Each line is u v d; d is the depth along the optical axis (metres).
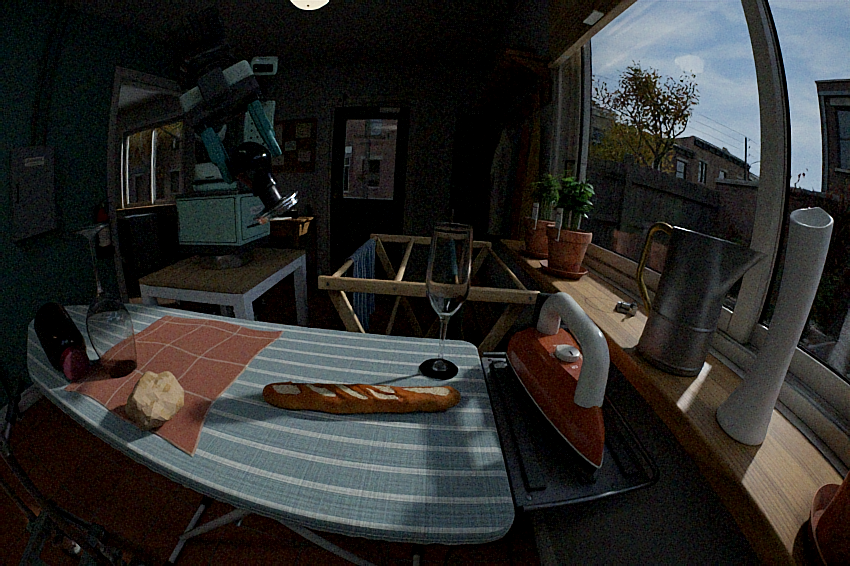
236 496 0.209
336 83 2.996
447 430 0.333
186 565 0.544
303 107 3.086
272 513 0.209
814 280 0.126
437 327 1.330
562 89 1.013
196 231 0.767
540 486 0.259
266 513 0.210
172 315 0.526
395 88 3.011
